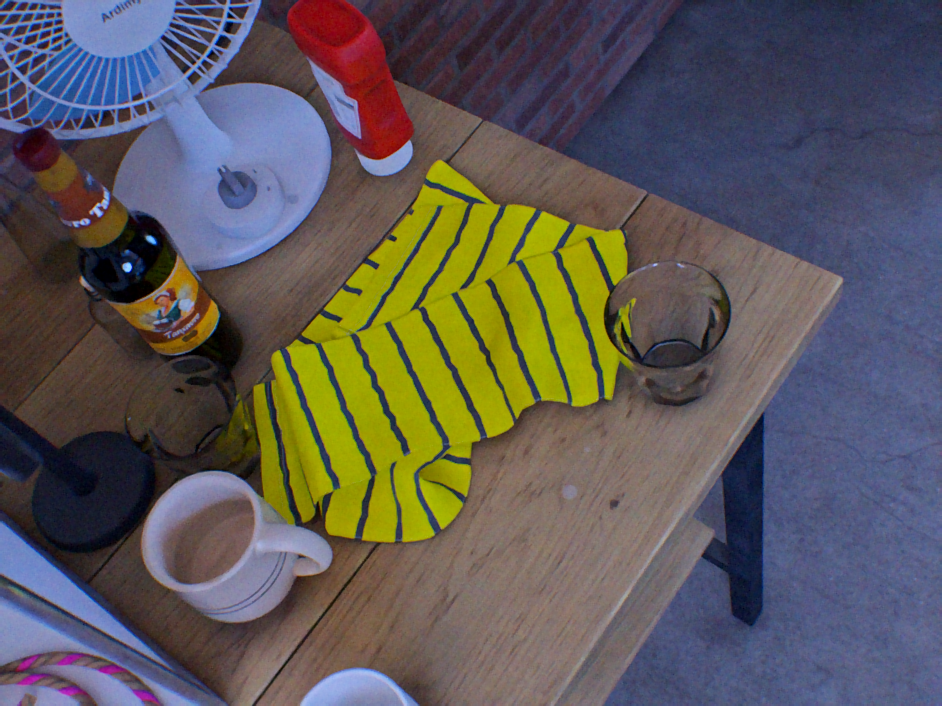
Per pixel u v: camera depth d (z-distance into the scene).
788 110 1.889
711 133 1.900
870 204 1.764
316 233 0.984
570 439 0.833
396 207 0.979
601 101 1.976
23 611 0.568
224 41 1.130
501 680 0.756
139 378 0.947
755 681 1.450
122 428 0.926
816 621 1.470
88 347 0.976
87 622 0.653
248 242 0.975
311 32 0.871
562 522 0.802
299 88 1.078
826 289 0.848
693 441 0.811
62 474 0.851
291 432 0.882
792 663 1.451
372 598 0.805
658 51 2.017
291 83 1.084
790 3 2.005
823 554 1.511
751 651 1.469
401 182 0.992
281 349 0.885
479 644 0.771
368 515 0.833
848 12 1.966
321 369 0.883
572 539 0.794
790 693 1.433
